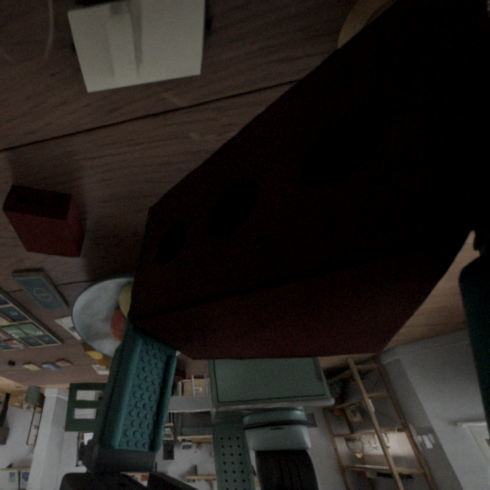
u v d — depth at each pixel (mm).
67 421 1033
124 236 293
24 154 211
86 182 234
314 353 69
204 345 81
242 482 542
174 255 71
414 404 1845
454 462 1600
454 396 1678
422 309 1465
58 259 325
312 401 392
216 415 478
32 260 326
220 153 55
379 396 2015
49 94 177
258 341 67
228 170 51
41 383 884
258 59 162
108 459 73
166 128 196
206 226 53
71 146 207
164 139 203
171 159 217
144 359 83
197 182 59
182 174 229
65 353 627
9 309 427
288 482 394
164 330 73
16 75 167
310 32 152
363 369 2159
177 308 56
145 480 2595
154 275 65
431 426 1725
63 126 194
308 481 379
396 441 2024
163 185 238
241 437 581
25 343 549
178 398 904
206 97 179
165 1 126
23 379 834
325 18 147
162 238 66
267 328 57
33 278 348
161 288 61
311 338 58
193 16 129
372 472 2089
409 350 1908
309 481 379
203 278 50
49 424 2849
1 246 304
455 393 1678
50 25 148
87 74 149
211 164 57
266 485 412
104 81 152
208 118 191
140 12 128
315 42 156
